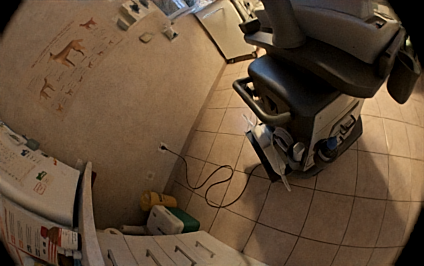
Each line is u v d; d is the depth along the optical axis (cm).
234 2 28.7
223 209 83.6
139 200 98.4
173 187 122.4
